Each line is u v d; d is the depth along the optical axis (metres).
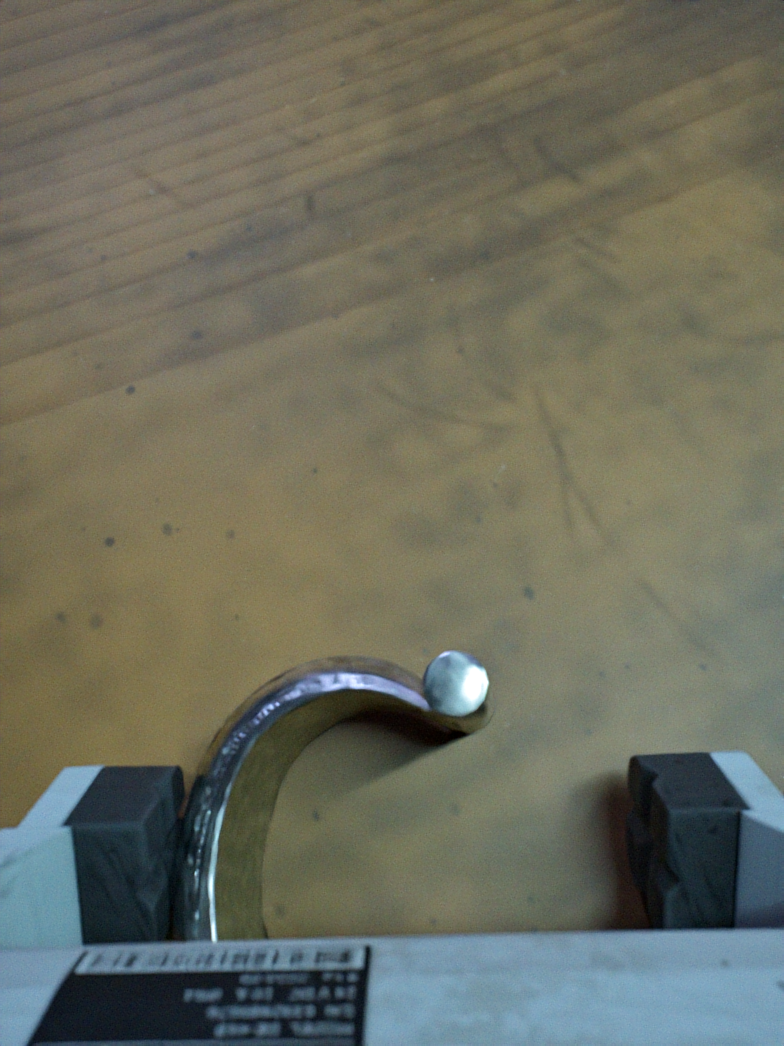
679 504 0.142
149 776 0.110
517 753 0.128
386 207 0.169
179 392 0.155
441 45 0.185
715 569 0.138
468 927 0.120
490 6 0.188
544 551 0.140
